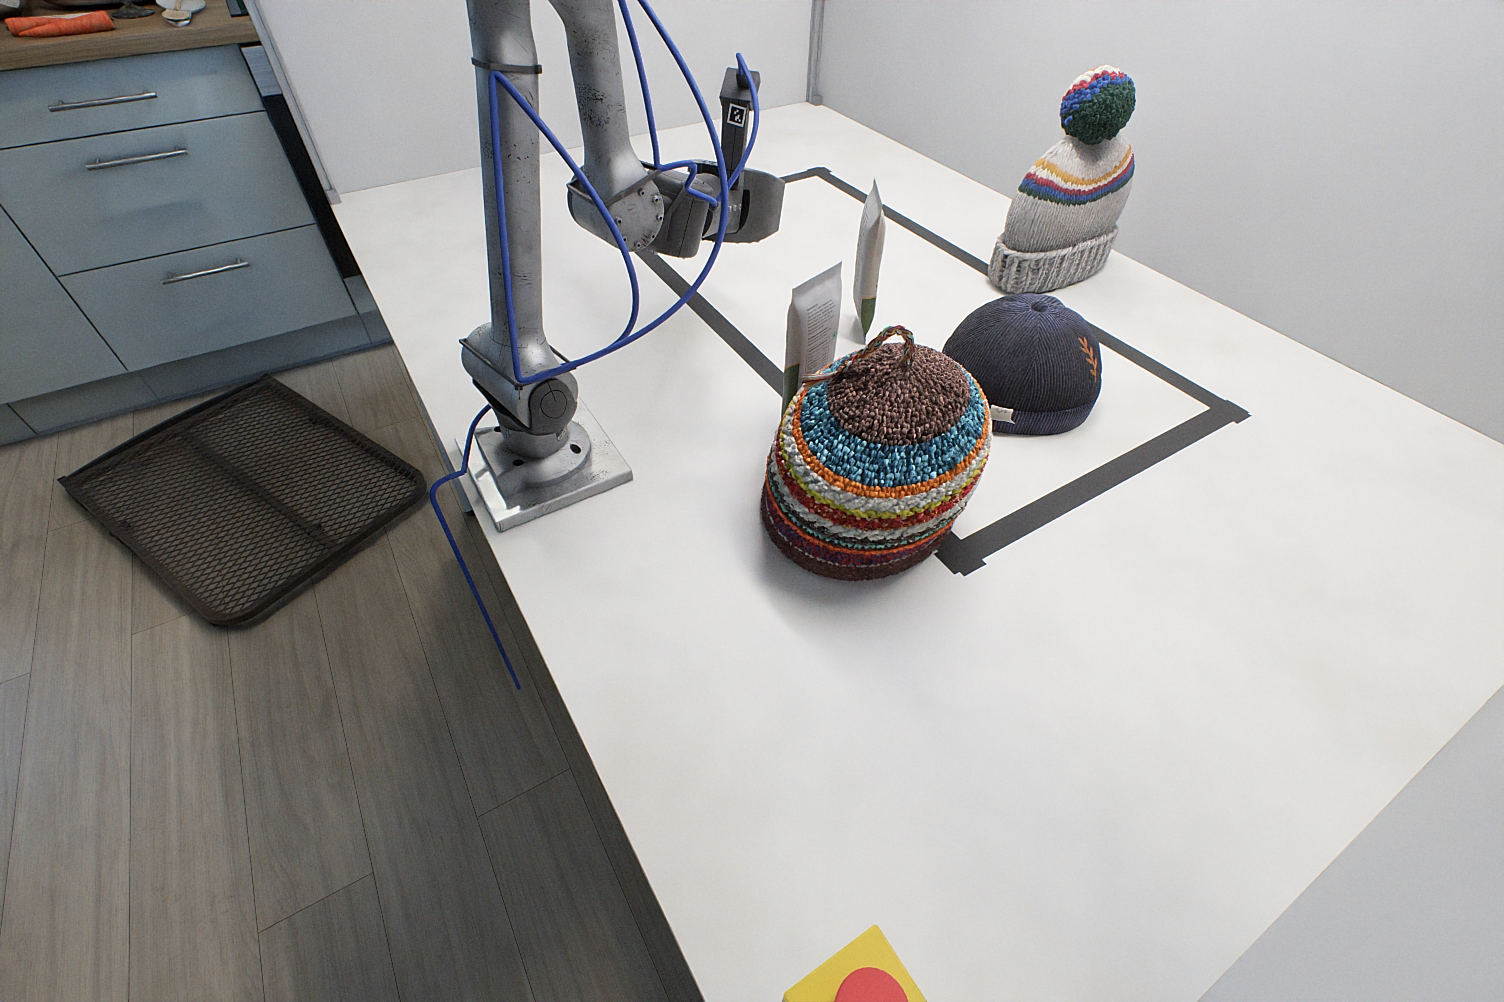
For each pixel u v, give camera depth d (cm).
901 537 61.2
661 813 51.4
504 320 62.4
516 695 144.8
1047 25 107.9
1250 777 53.8
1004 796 52.6
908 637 62.1
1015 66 115.0
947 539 70.0
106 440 197.2
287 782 132.0
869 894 47.9
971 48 120.8
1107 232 103.1
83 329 182.8
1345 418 83.8
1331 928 37.1
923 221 118.9
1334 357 91.9
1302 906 45.1
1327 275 89.2
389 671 148.3
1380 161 80.7
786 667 59.9
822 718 56.7
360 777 132.8
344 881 120.5
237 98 169.8
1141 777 53.7
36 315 176.1
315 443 197.3
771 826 50.9
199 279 188.9
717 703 57.5
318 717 141.0
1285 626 63.3
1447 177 76.5
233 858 122.8
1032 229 95.4
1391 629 63.2
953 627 62.8
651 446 79.0
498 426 74.8
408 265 106.6
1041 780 53.4
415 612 158.6
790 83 155.8
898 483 58.3
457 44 119.1
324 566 164.2
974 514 72.4
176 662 149.2
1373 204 82.7
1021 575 67.0
